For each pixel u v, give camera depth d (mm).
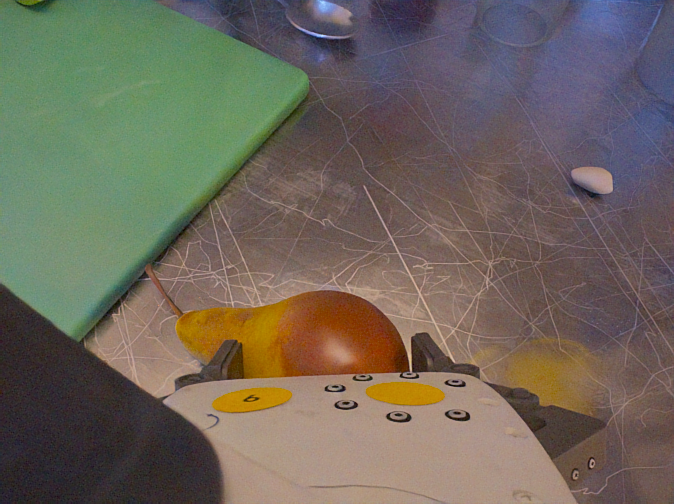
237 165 328
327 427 115
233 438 113
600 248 316
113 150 321
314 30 402
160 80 352
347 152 346
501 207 329
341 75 382
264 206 323
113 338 277
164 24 380
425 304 294
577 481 145
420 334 227
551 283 303
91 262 282
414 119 363
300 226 316
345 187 332
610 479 252
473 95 377
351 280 300
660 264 312
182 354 274
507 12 425
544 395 271
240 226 315
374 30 408
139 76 353
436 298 296
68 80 349
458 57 396
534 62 397
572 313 294
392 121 362
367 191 331
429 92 377
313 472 96
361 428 115
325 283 298
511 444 111
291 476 95
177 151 322
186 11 411
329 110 364
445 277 303
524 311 294
